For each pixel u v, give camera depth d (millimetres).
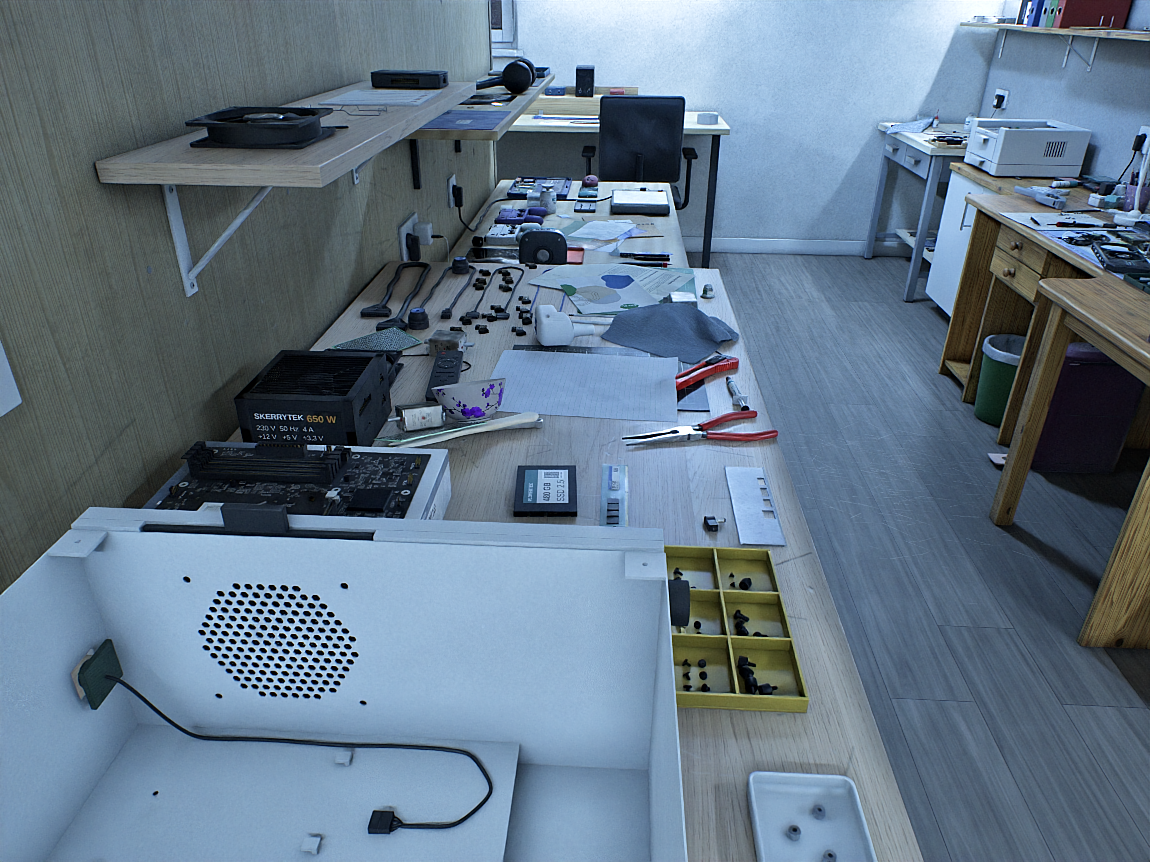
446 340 1267
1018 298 2985
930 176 3962
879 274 4690
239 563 523
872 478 2671
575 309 1487
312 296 1342
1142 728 1756
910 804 1583
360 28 1540
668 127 4000
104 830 522
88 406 778
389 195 1771
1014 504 2399
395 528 516
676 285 1607
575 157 4858
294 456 876
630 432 1064
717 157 4197
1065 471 2714
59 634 510
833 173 4824
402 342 1323
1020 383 2774
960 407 3149
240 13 1058
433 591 525
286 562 520
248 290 1108
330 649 554
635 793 576
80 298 761
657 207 2733
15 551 688
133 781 555
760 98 4651
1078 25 3287
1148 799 1599
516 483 936
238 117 900
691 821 559
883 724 1759
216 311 1021
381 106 1189
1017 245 2727
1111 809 1578
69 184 740
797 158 4794
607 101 3953
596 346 1328
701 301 1533
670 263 2246
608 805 567
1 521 671
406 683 565
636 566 489
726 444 1038
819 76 4581
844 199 4891
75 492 763
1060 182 3326
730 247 5050
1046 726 1758
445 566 515
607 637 536
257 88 1114
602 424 1083
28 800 487
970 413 3103
